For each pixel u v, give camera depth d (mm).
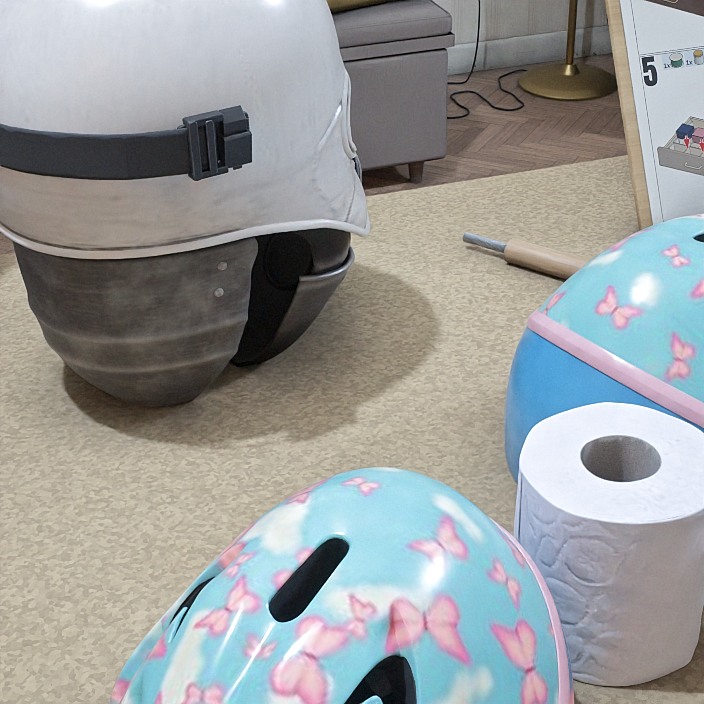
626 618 555
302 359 836
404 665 441
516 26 3563
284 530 468
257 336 858
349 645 427
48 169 649
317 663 422
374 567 449
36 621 627
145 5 631
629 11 956
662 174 968
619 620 556
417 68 2715
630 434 581
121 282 704
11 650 610
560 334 661
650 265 645
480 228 1001
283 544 462
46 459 746
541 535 555
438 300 901
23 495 717
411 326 870
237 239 701
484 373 815
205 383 777
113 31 628
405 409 781
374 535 462
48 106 636
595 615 557
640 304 635
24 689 588
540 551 560
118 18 628
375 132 2761
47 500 712
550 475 556
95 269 699
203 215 680
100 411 789
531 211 1026
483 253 963
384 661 446
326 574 475
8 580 654
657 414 595
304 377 817
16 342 866
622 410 599
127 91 632
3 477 732
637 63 959
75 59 629
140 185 655
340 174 745
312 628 429
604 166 1102
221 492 714
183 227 680
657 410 627
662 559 539
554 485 550
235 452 747
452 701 440
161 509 702
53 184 656
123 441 760
